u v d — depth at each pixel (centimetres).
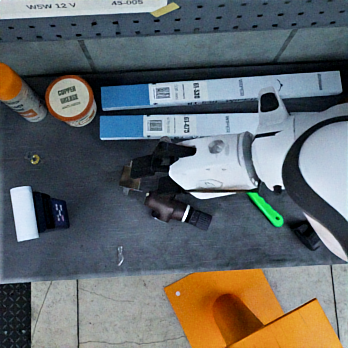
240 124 88.6
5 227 87.2
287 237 87.3
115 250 86.6
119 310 170.8
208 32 72.5
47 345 168.5
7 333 168.7
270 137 42.7
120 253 86.1
